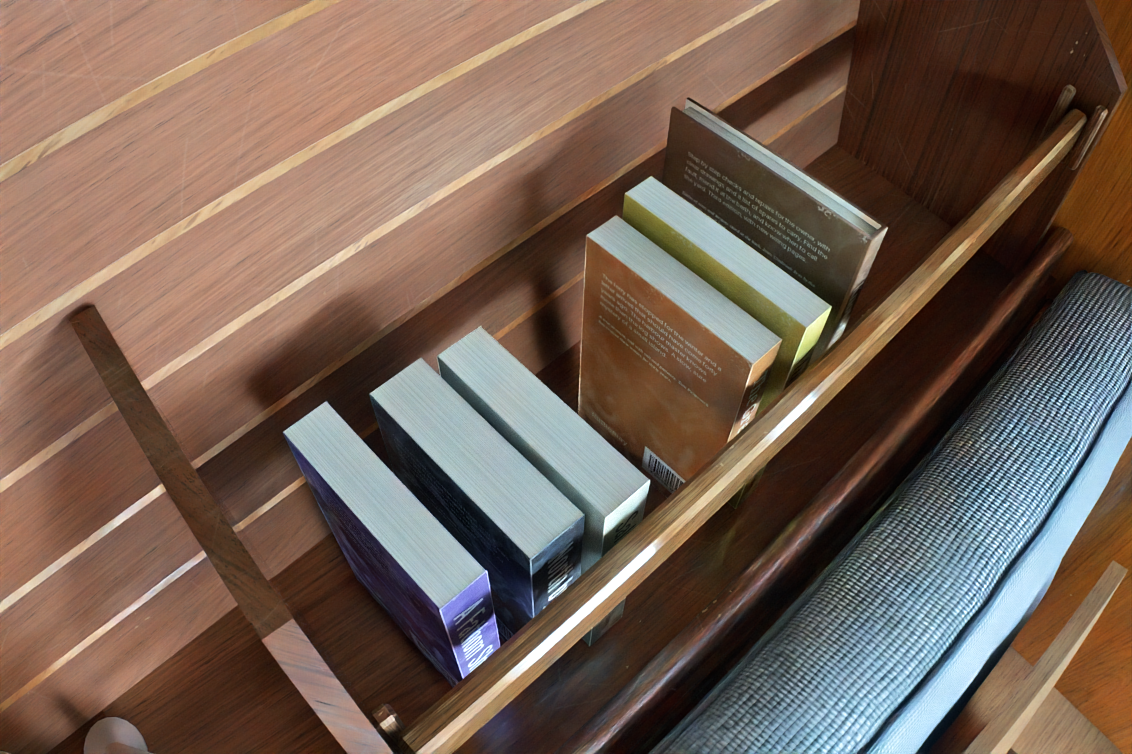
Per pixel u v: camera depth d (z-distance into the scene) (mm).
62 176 302
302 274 414
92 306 335
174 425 405
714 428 459
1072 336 564
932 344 629
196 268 369
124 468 396
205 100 329
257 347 418
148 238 343
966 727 919
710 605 469
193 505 285
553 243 542
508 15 415
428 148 427
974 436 522
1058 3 515
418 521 352
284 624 263
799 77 646
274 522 494
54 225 310
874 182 729
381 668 491
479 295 518
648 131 548
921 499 495
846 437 583
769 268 416
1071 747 899
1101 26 506
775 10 573
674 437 499
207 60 321
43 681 423
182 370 392
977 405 547
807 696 422
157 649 477
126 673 468
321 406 383
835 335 481
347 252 428
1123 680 839
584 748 422
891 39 644
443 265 482
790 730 412
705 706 437
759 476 539
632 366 487
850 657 434
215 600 492
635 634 505
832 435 584
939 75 627
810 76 657
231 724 469
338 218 411
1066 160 570
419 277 473
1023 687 584
